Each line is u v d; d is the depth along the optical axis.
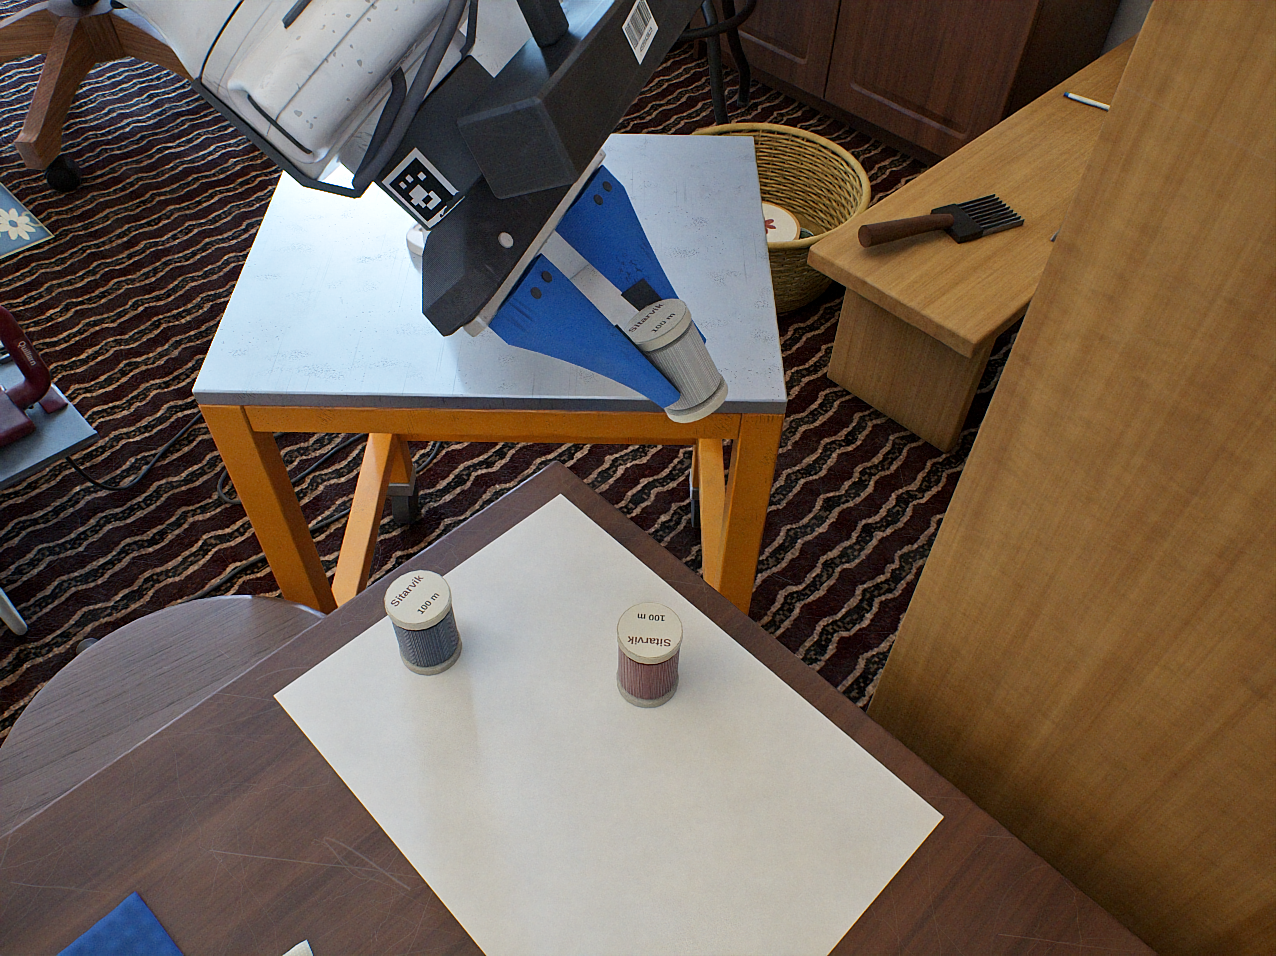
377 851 0.401
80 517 1.463
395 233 0.911
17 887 0.390
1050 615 0.402
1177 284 0.291
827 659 1.333
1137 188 0.285
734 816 0.412
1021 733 0.456
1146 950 0.383
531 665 0.456
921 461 1.567
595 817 0.411
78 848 0.400
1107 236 0.299
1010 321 1.350
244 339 0.815
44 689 0.787
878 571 1.428
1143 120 0.274
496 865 0.398
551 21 0.293
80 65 2.014
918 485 1.534
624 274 0.403
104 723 0.772
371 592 0.481
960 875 0.399
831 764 0.428
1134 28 1.994
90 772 0.747
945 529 0.420
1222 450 0.309
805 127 2.200
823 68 2.111
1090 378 0.329
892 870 0.400
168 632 0.823
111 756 0.755
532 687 0.449
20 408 1.288
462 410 0.794
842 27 2.025
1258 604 0.329
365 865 0.397
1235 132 0.259
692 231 0.922
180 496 1.492
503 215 0.349
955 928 0.386
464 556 0.495
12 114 2.163
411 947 0.378
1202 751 0.382
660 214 0.939
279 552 0.934
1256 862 0.392
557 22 0.296
